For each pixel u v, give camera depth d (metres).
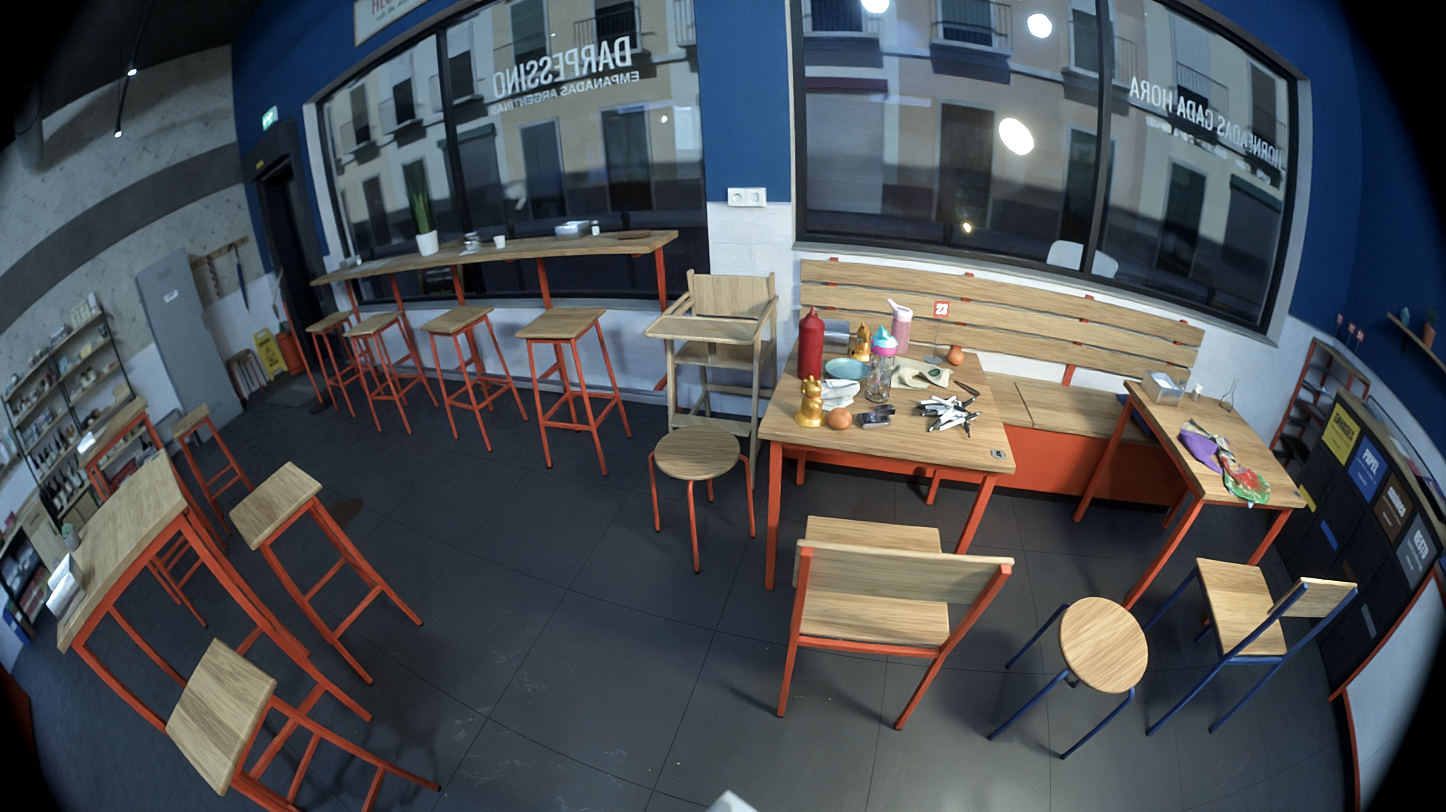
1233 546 1.337
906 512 1.931
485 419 2.776
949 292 1.871
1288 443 1.287
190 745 0.348
